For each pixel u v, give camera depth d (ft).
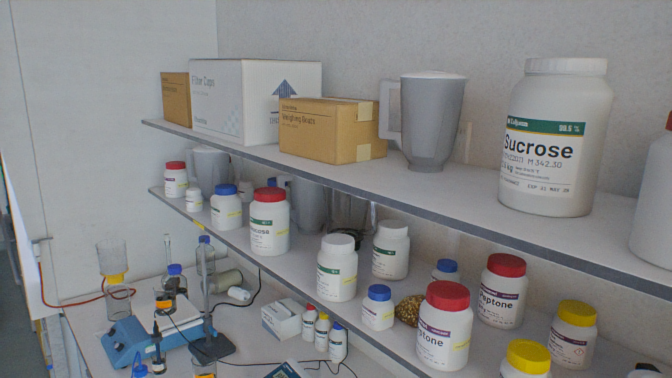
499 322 2.899
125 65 5.751
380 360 4.713
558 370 2.525
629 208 2.383
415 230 4.034
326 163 3.336
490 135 3.302
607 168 2.722
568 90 2.030
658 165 1.618
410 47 3.754
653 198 1.640
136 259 6.413
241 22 5.864
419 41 3.672
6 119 5.081
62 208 5.652
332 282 3.156
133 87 5.872
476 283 3.606
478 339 2.802
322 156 3.352
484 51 3.234
